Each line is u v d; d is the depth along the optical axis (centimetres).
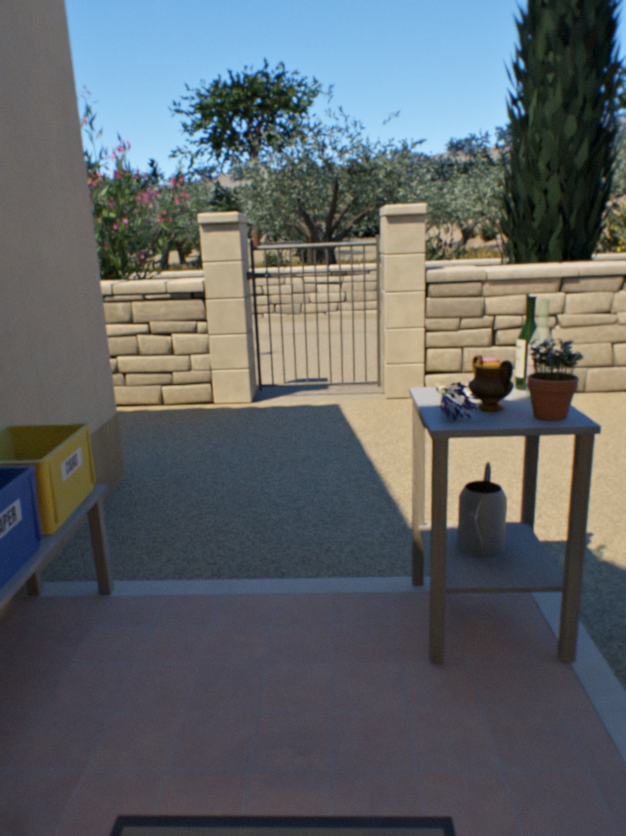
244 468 360.2
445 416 181.0
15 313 239.4
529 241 581.1
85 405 303.5
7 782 154.2
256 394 535.1
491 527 199.3
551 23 528.3
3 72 235.0
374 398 505.3
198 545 271.1
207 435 424.6
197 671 191.1
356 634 205.5
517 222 594.4
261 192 1396.0
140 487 338.7
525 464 218.7
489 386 179.9
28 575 171.8
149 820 141.9
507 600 220.7
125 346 495.8
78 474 212.1
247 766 155.8
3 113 234.7
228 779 152.3
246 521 292.2
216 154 4038.0
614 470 333.8
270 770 154.3
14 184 241.4
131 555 264.9
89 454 221.5
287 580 239.7
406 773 151.8
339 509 300.7
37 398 255.0
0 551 162.2
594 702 171.8
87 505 213.8
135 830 139.4
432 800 144.3
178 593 234.1
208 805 145.5
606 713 167.7
